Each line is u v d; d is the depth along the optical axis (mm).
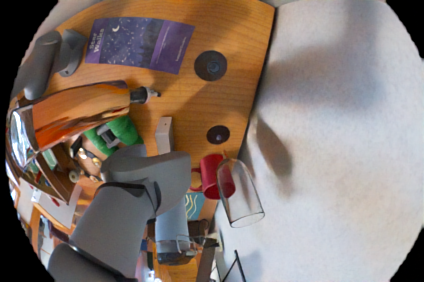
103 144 226
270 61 249
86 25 88
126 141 237
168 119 265
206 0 146
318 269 101
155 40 175
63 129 72
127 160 142
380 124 66
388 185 52
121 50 164
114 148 259
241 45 216
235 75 253
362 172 88
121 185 109
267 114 277
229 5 159
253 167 337
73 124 84
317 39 124
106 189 97
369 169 79
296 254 156
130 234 78
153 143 307
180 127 299
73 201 975
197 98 268
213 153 368
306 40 144
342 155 117
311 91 160
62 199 207
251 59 237
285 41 191
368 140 83
